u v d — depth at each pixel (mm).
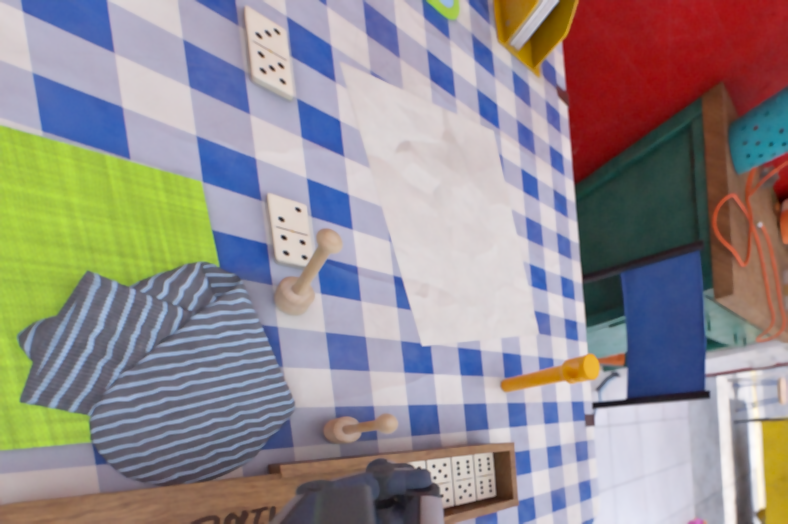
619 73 652
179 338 207
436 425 341
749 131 673
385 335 308
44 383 176
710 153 708
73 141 189
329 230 182
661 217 804
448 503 324
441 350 348
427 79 345
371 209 302
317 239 182
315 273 213
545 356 459
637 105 721
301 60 267
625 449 1995
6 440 170
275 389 241
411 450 318
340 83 287
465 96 378
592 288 953
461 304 366
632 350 786
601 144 815
